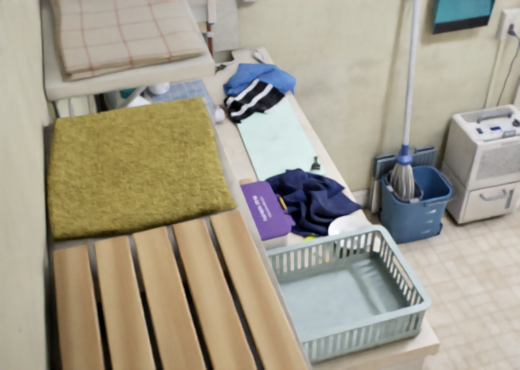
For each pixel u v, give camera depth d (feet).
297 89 8.187
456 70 8.738
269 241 4.639
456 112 9.231
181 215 1.845
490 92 9.116
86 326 1.493
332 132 8.804
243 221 1.756
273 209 4.822
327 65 8.087
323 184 5.518
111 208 1.872
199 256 1.658
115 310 1.527
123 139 2.144
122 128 2.190
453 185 9.354
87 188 1.950
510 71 9.030
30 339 1.314
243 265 1.631
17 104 1.753
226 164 2.053
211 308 1.527
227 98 6.525
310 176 5.701
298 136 6.208
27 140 1.807
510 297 8.527
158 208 1.868
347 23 7.785
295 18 7.541
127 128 2.190
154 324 1.495
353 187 9.598
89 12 2.934
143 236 1.717
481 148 8.535
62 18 2.878
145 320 1.583
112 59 2.586
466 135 8.734
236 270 1.619
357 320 4.522
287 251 4.613
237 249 1.675
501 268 8.922
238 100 6.593
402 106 8.869
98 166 2.035
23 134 1.755
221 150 2.110
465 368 7.707
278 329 1.478
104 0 3.031
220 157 2.081
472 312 8.347
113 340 1.461
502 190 9.194
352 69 8.235
